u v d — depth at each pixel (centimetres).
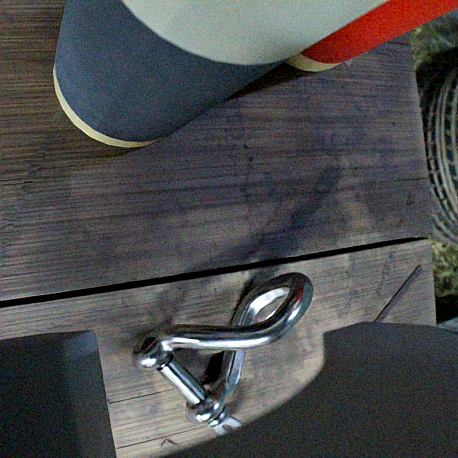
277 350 19.1
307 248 19.7
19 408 7.2
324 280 20.1
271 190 19.0
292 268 19.4
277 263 19.4
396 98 22.0
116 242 16.5
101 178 16.3
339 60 18.6
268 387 18.9
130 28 8.0
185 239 17.5
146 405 16.8
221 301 18.1
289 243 19.3
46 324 15.4
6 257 14.9
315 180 19.9
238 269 18.7
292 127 19.5
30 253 15.2
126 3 7.5
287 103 19.4
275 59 8.4
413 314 22.3
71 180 15.8
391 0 13.5
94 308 16.1
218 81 9.4
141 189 16.8
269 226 19.0
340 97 20.5
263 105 18.9
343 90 20.6
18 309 15.1
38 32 15.3
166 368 15.9
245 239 18.5
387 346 6.1
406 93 22.2
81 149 16.0
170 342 15.3
